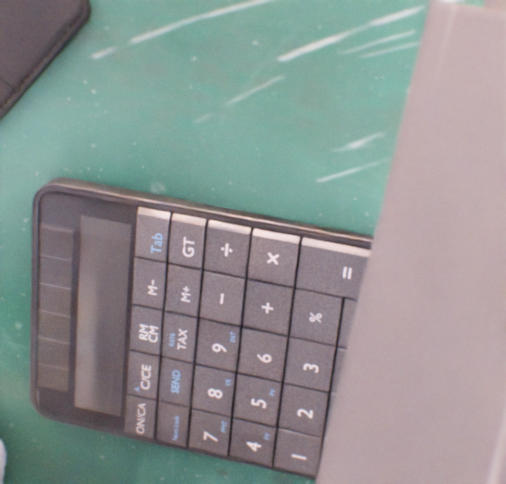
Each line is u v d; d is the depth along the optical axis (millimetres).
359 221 386
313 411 402
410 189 54
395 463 52
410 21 354
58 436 464
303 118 378
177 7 377
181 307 400
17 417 467
